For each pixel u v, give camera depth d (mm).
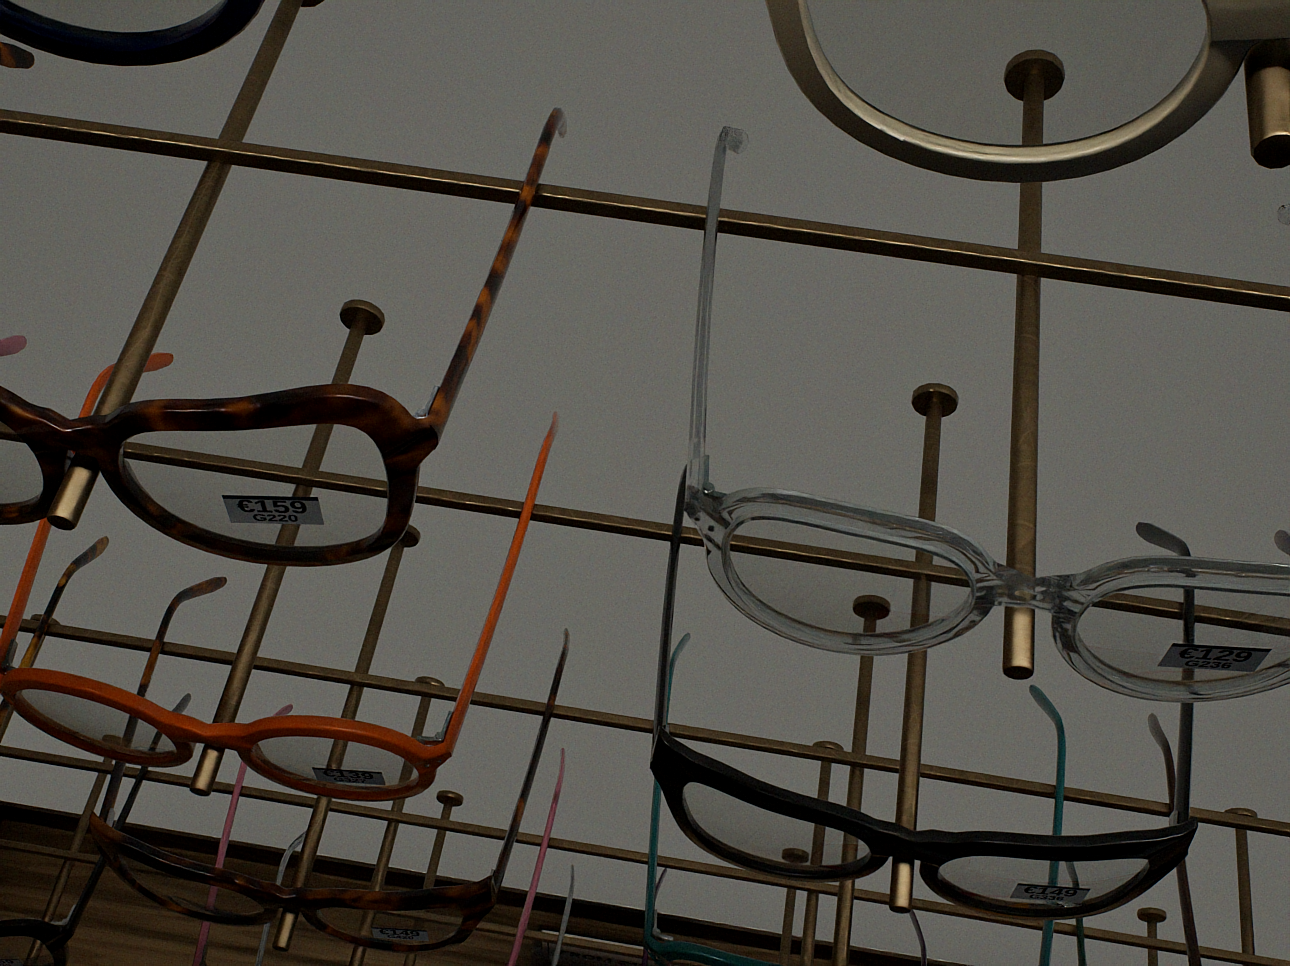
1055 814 557
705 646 666
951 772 569
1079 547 560
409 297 506
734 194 445
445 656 714
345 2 410
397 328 521
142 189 484
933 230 444
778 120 419
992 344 479
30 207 500
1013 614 302
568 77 419
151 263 514
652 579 628
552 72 419
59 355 566
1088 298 456
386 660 727
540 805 842
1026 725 677
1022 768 712
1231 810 710
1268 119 185
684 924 1005
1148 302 453
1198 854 757
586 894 946
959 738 698
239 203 482
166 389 573
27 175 488
